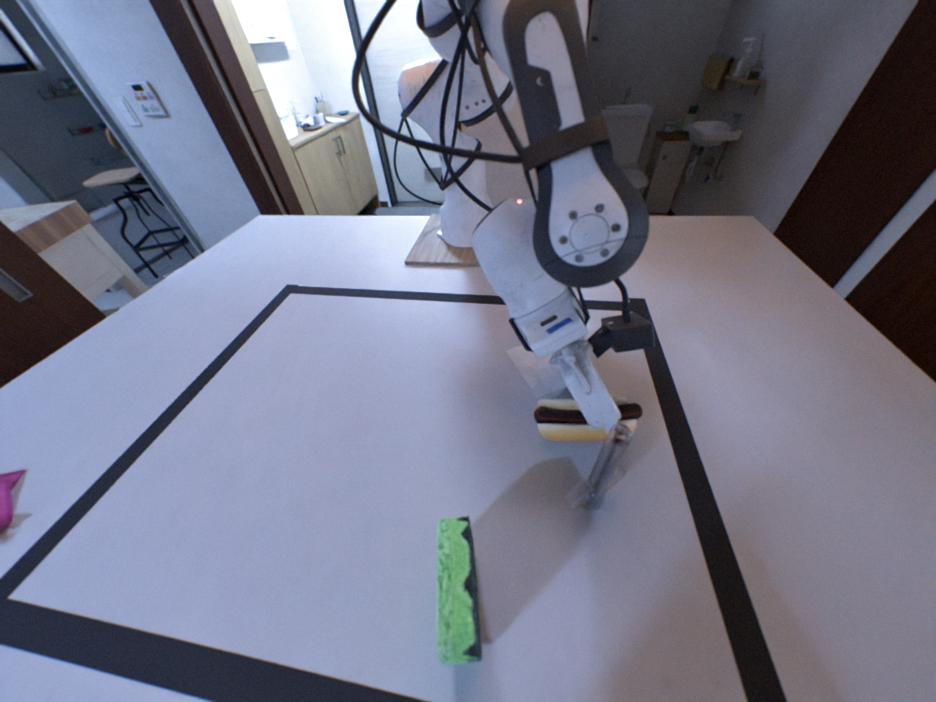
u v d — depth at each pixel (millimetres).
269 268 892
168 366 636
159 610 357
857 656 299
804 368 533
